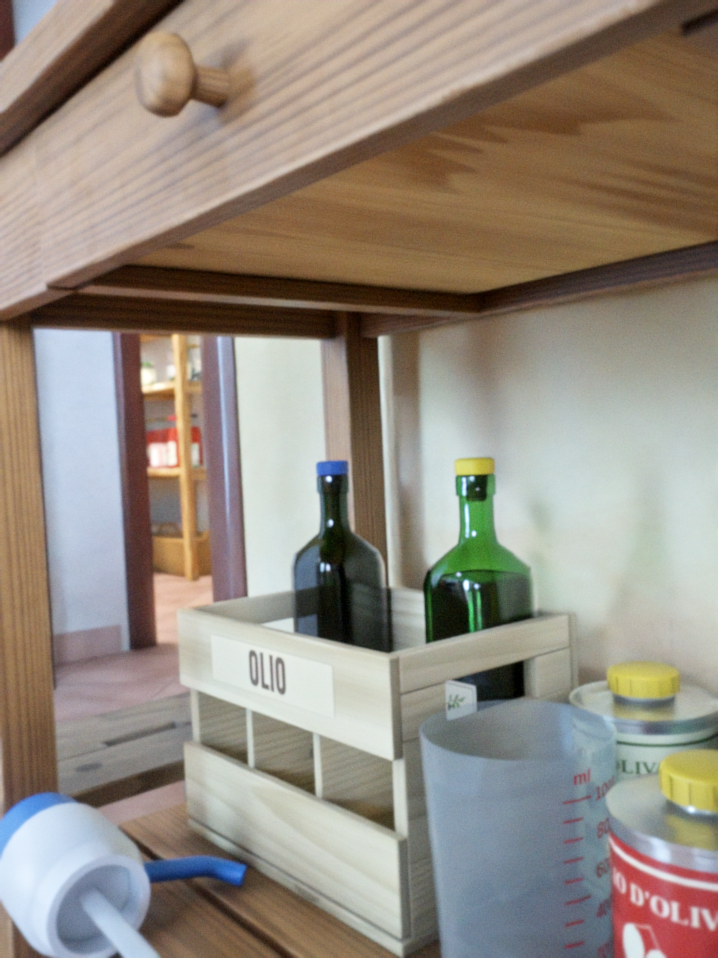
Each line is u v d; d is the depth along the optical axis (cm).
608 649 77.7
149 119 45.0
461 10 28.3
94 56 48.1
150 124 44.9
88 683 226.6
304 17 34.6
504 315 84.6
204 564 405.5
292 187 38.2
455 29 28.5
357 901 60.8
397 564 98.8
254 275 64.9
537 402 82.1
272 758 72.9
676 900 42.0
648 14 23.9
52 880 57.2
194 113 41.5
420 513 95.4
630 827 43.8
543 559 82.7
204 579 397.1
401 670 57.6
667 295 71.3
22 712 71.6
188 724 102.3
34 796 66.4
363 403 92.5
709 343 68.8
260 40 37.0
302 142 35.2
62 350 250.6
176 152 43.0
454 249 59.1
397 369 96.8
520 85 28.2
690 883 41.5
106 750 94.4
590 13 24.6
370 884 59.7
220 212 41.7
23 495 71.5
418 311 75.5
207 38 40.2
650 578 74.1
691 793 43.9
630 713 61.1
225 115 39.4
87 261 52.1
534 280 74.2
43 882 57.6
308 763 75.1
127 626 262.6
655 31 24.9
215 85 38.7
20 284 61.8
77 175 52.3
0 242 64.4
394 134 32.2
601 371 76.5
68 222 53.8
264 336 87.8
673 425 71.6
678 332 70.8
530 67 26.9
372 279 68.6
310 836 64.6
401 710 57.6
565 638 67.9
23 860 59.5
